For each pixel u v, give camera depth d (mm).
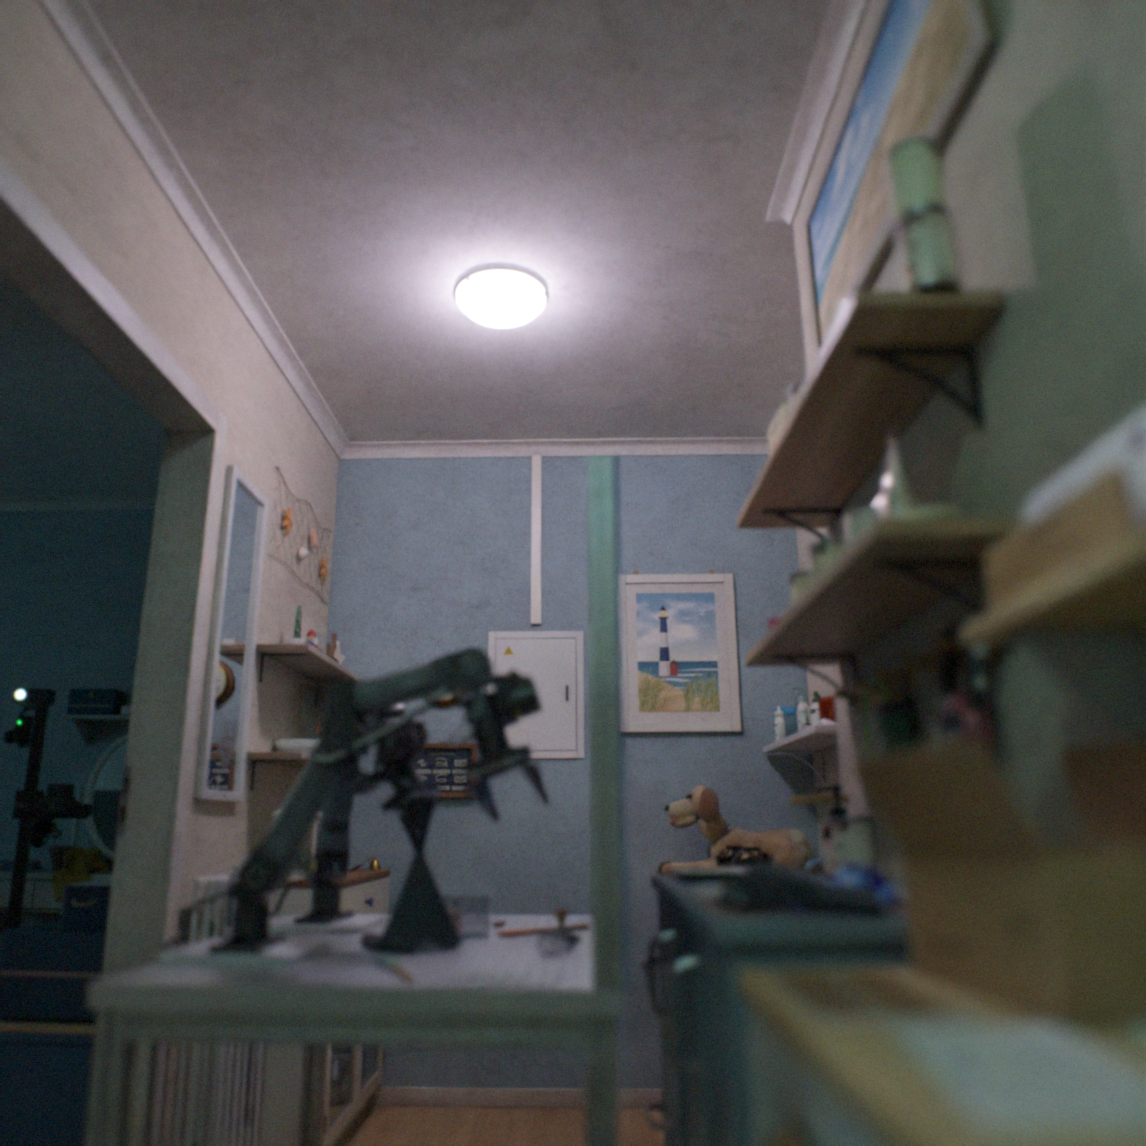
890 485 1248
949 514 1106
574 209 2344
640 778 3428
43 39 1670
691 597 3600
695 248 2504
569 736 3469
